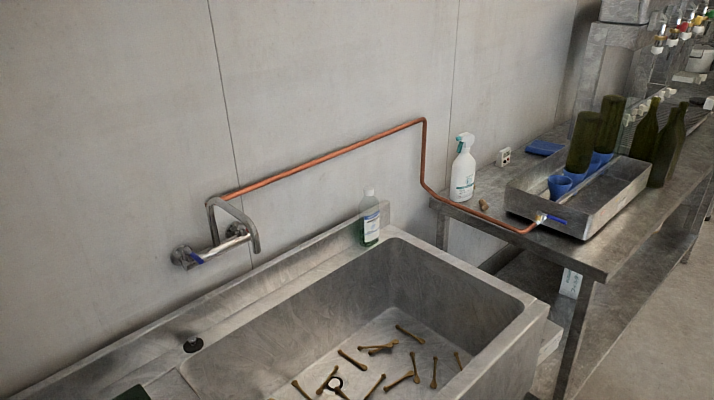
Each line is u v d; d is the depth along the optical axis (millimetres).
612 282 2433
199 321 1256
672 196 1831
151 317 1233
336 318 1576
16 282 986
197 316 1246
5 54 850
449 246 2224
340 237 1541
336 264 1515
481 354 1185
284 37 1224
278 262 1384
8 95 872
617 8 1984
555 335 1987
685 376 2186
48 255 1010
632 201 1807
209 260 1297
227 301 1299
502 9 1863
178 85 1076
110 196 1055
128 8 956
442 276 1549
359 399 1444
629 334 2406
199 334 1269
